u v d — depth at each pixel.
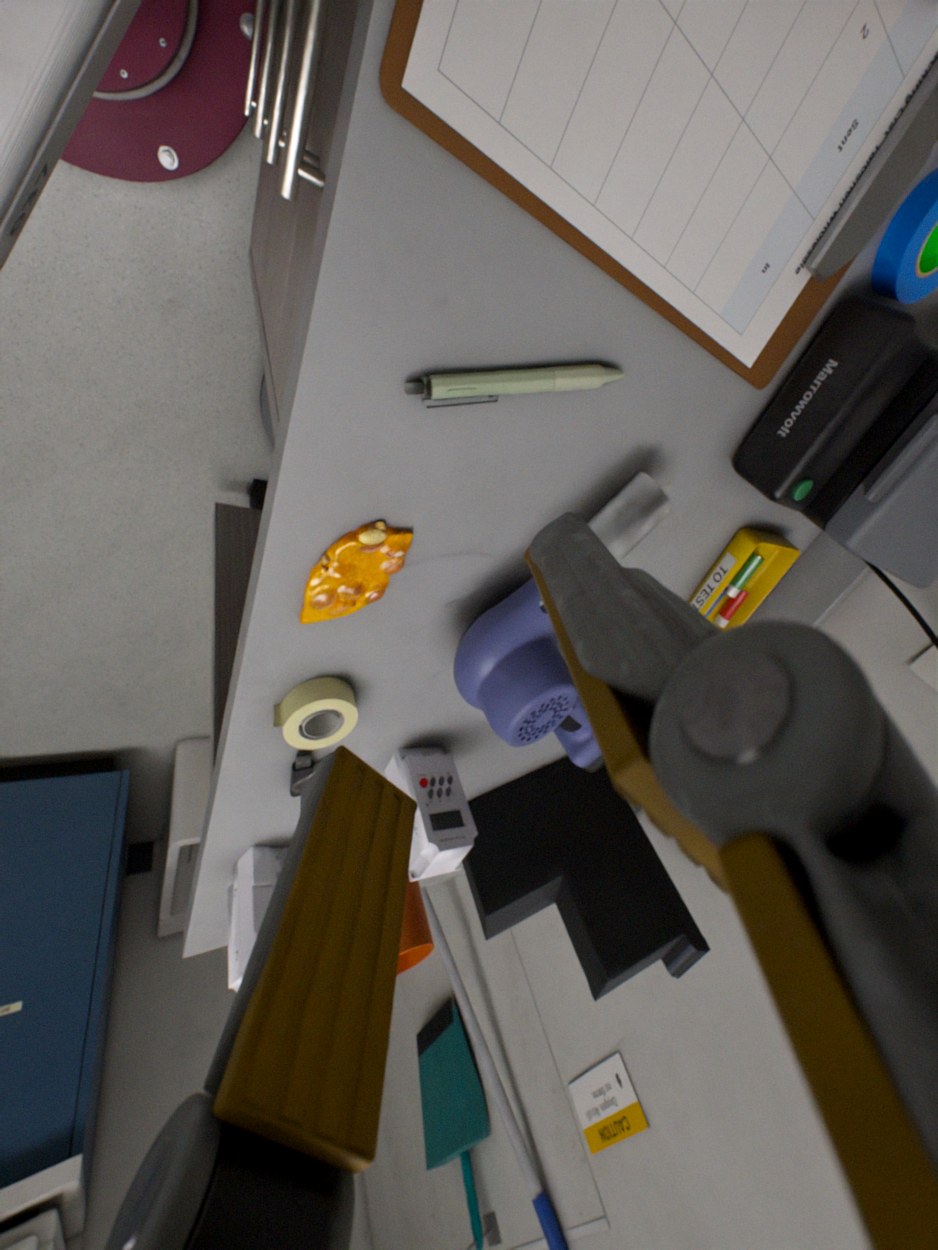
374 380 0.248
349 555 0.298
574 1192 0.799
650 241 0.259
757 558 0.496
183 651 1.386
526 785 0.613
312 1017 0.071
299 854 0.088
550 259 0.247
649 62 0.210
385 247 0.215
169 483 1.100
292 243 0.438
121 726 1.457
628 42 0.203
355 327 0.230
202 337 0.962
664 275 0.275
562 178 0.224
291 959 0.073
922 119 0.271
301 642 0.334
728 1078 0.611
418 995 1.284
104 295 0.866
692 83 0.222
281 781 0.420
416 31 0.176
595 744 0.478
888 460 0.348
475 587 0.372
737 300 0.306
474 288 0.241
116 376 0.943
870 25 0.239
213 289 0.924
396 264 0.221
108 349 0.914
